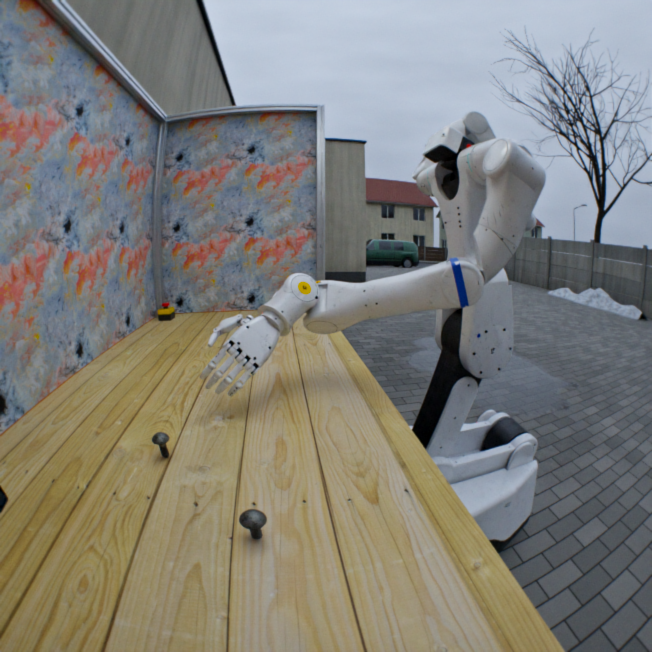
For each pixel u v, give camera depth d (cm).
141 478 36.1
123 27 70.7
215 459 43.7
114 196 89.6
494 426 92.9
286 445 48.8
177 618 16.2
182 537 27.2
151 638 13.1
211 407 60.0
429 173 74.6
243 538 28.8
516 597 16.7
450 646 13.6
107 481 33.4
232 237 143.5
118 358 83.9
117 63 58.7
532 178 40.8
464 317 68.5
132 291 113.7
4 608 8.5
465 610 17.1
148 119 103.7
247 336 55.8
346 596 21.2
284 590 21.9
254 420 56.2
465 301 53.1
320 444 49.2
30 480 27.1
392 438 50.3
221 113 122.2
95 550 20.9
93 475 33.7
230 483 38.6
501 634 13.2
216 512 32.5
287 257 149.8
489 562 22.4
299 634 16.6
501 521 67.8
